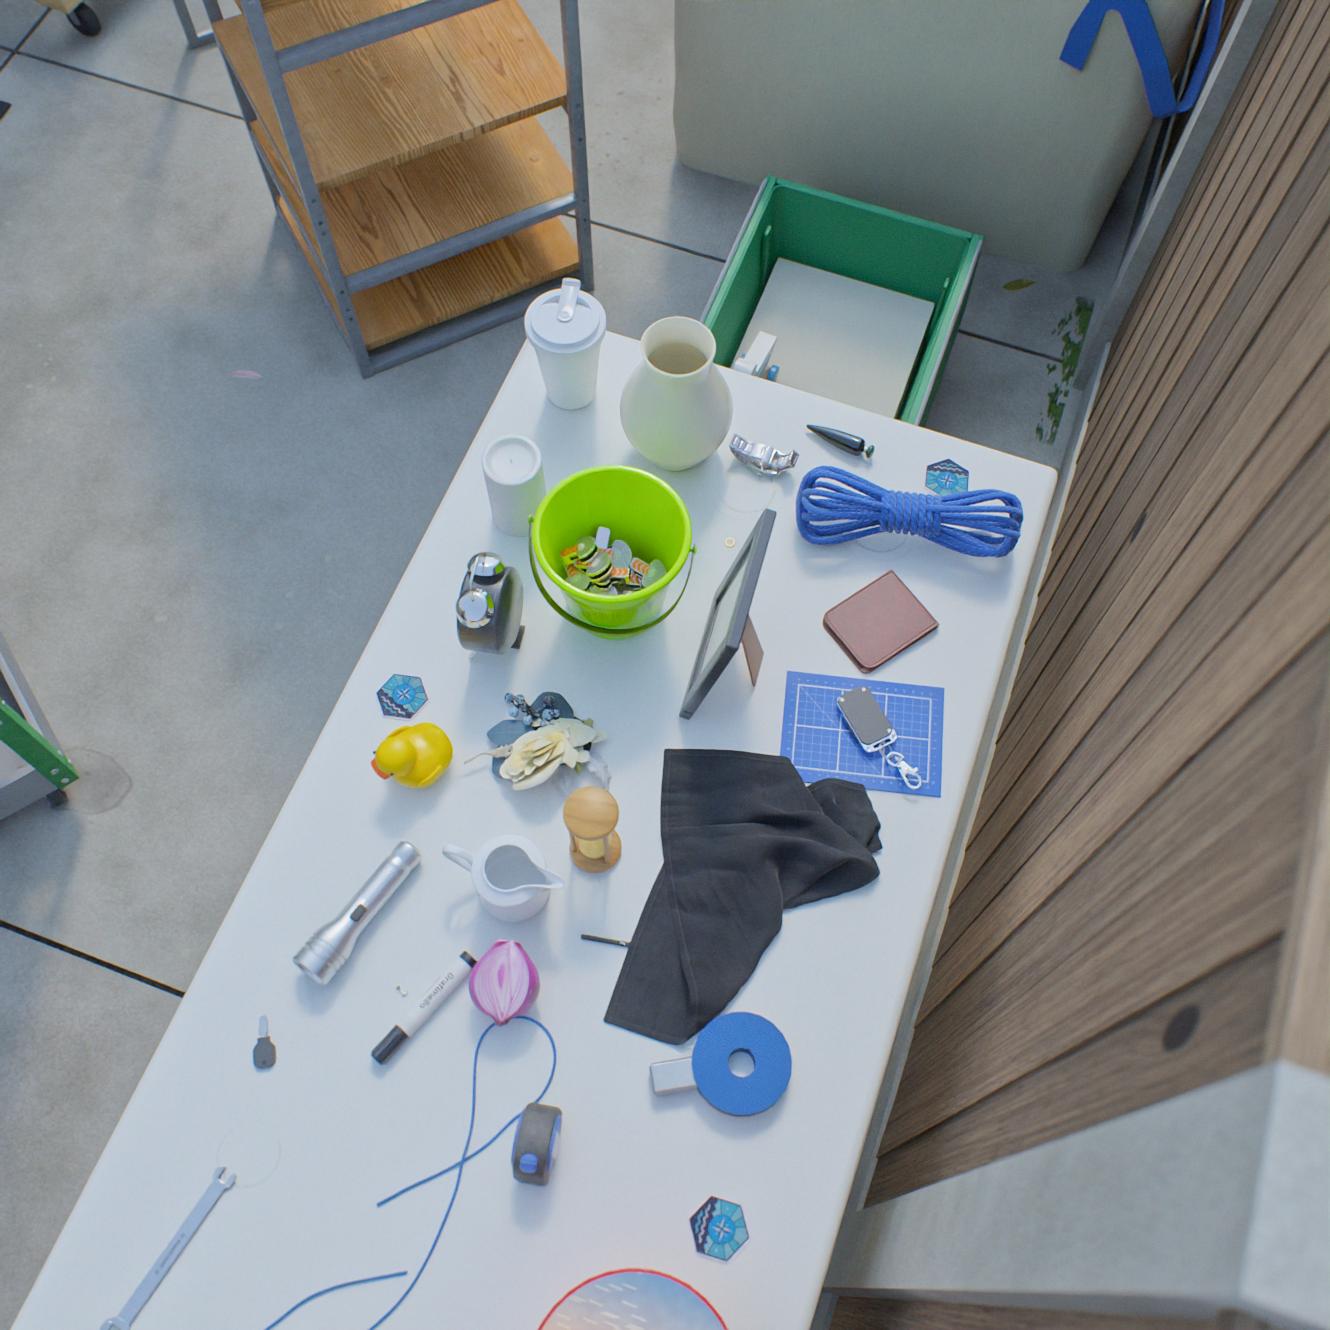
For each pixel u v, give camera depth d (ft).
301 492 8.142
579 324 5.095
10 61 9.624
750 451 5.349
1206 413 4.335
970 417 8.464
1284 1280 1.643
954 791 4.826
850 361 8.028
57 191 9.117
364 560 7.950
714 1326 3.798
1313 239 3.629
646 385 4.964
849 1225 5.478
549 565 4.602
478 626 4.678
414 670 4.990
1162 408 5.290
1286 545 2.911
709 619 5.014
